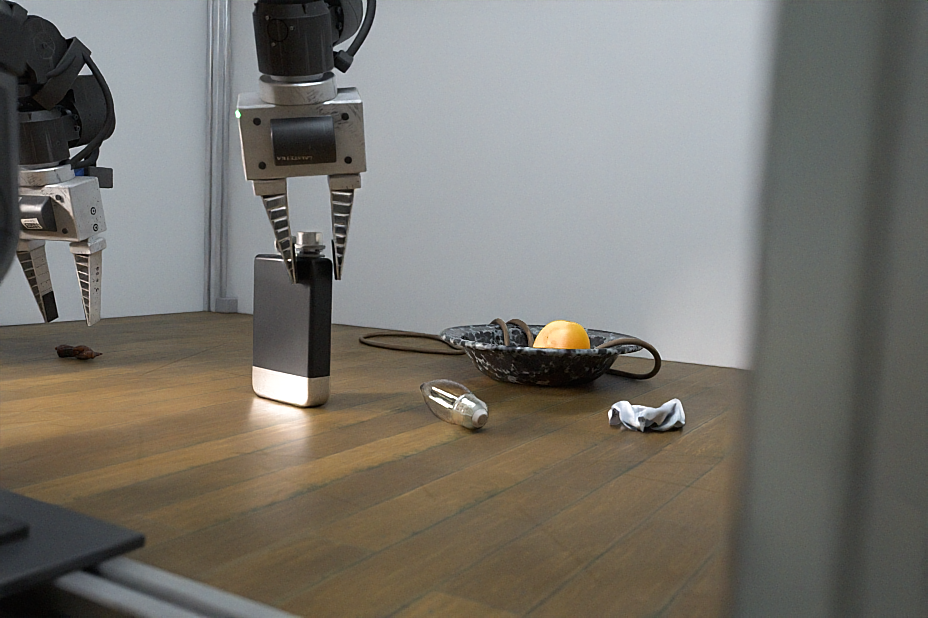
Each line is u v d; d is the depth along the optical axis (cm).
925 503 8.5
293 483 54.6
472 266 131.7
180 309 153.7
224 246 157.5
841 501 8.3
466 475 57.9
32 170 88.3
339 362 104.3
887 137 8.3
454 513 50.0
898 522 8.6
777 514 8.6
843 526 8.3
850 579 8.6
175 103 149.2
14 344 108.6
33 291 96.0
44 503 37.9
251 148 68.1
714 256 112.8
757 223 8.6
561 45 122.2
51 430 65.7
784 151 8.3
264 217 153.1
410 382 92.5
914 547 8.6
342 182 71.8
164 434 65.8
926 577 8.5
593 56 119.8
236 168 155.9
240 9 153.3
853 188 8.1
